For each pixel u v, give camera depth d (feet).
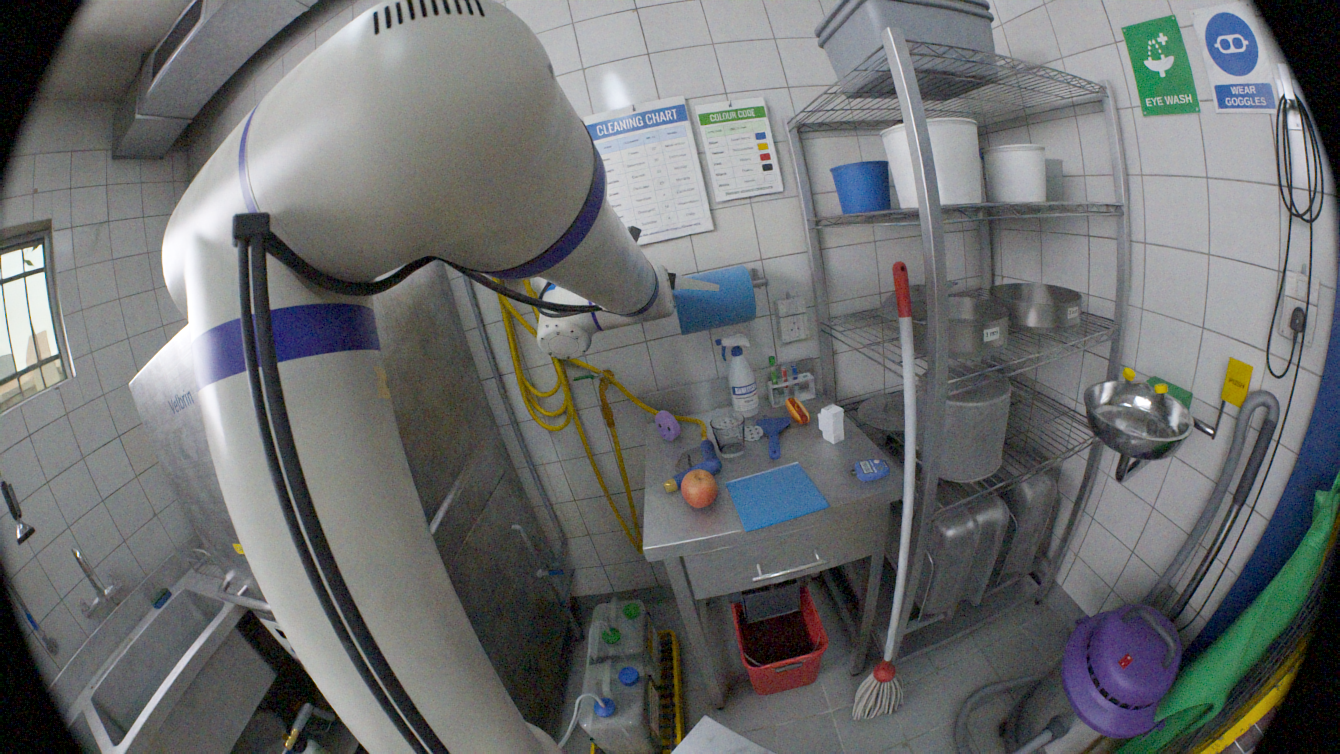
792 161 3.438
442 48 0.323
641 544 4.439
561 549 4.642
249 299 0.330
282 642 2.194
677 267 3.817
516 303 3.872
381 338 2.481
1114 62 1.203
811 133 3.391
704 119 3.309
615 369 4.135
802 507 2.435
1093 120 1.715
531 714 2.895
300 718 2.172
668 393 4.167
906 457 2.289
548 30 2.956
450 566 2.686
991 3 2.083
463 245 0.591
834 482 2.631
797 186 3.521
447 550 2.700
